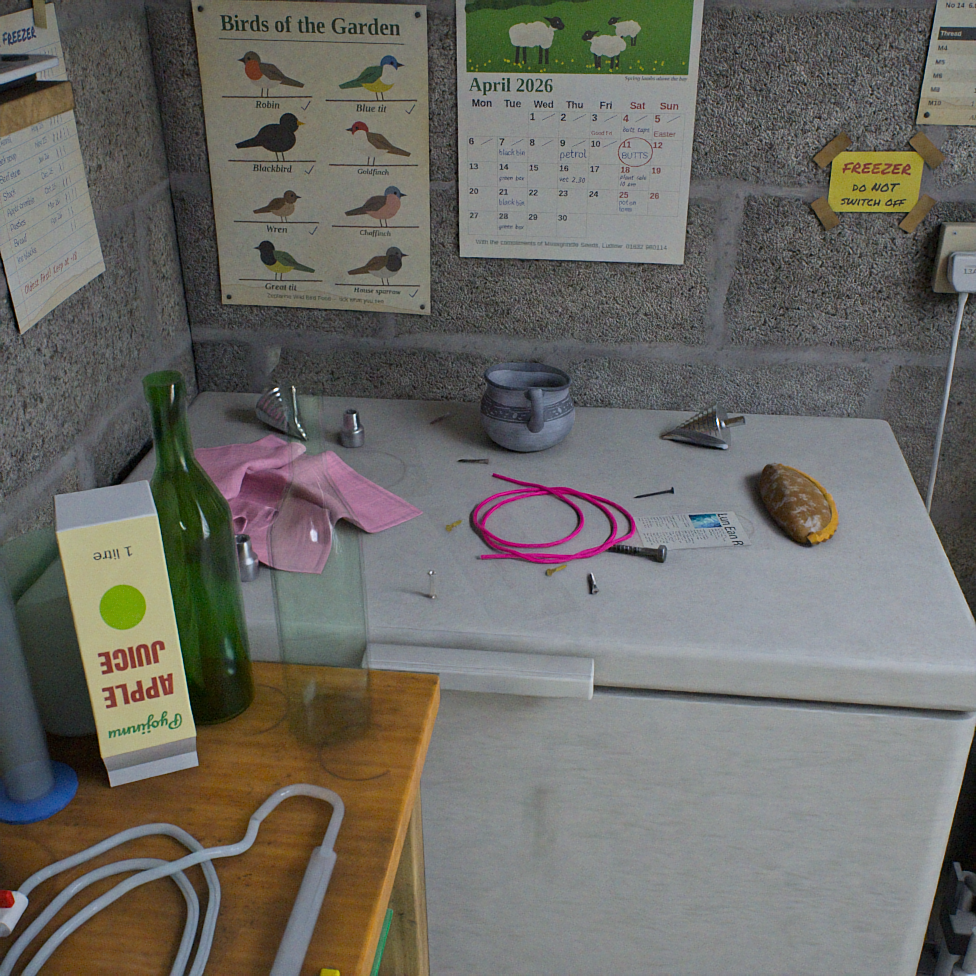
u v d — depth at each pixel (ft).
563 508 4.287
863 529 4.124
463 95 4.796
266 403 4.845
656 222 4.935
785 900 3.954
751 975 4.146
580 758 3.775
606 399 5.369
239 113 4.953
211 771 2.993
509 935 4.209
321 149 4.980
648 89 4.691
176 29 4.830
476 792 3.903
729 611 3.674
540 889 4.079
